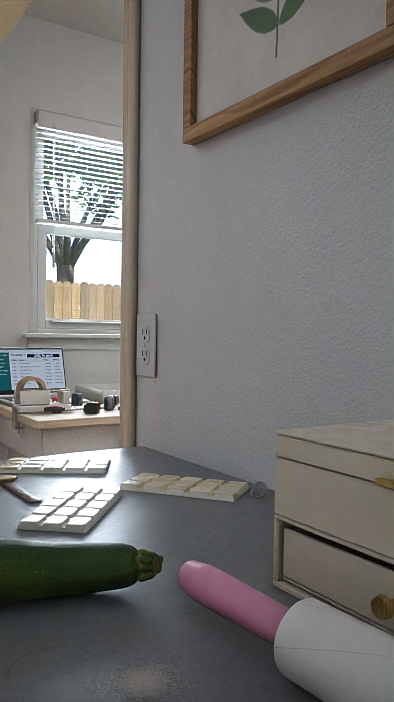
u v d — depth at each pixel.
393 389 0.669
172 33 1.048
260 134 0.854
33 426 2.122
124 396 1.177
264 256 0.849
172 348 1.055
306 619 0.353
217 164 0.941
